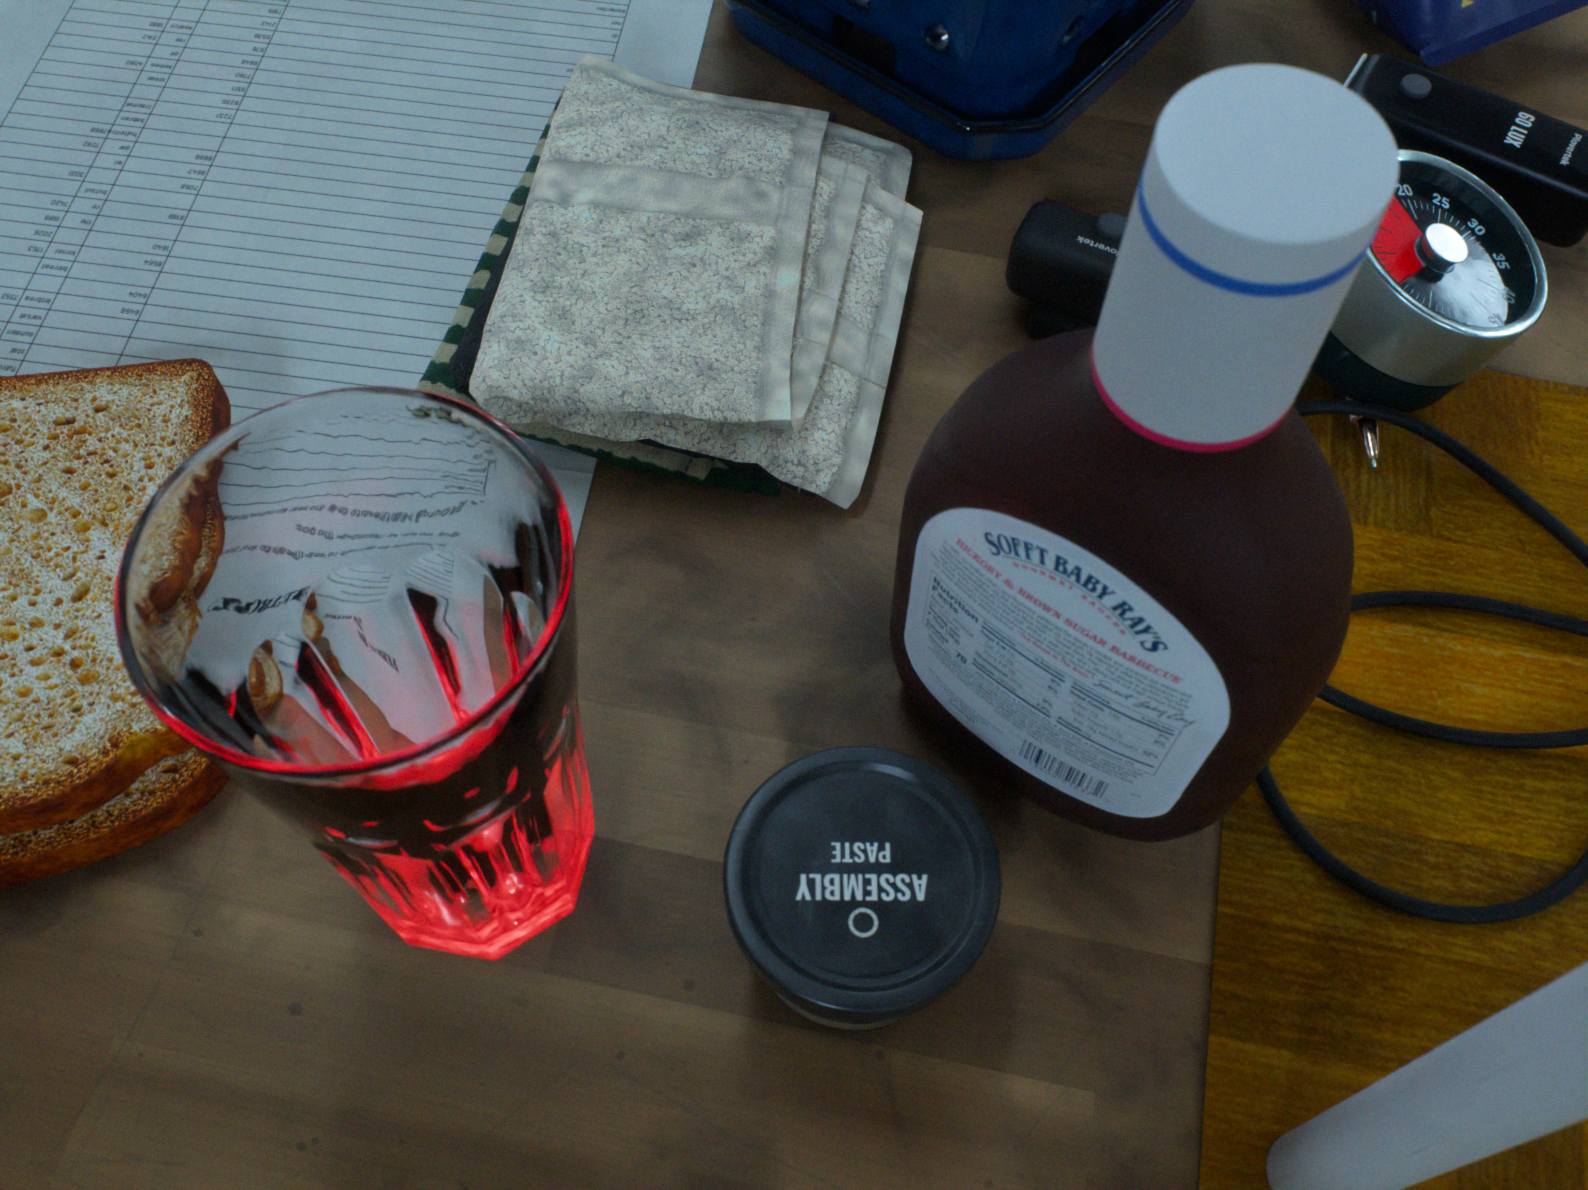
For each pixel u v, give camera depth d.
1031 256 0.497
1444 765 0.443
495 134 0.571
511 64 0.591
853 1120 0.390
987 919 0.368
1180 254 0.243
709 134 0.518
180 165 0.560
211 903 0.416
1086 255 0.492
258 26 0.600
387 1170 0.382
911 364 0.519
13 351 0.514
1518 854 0.429
